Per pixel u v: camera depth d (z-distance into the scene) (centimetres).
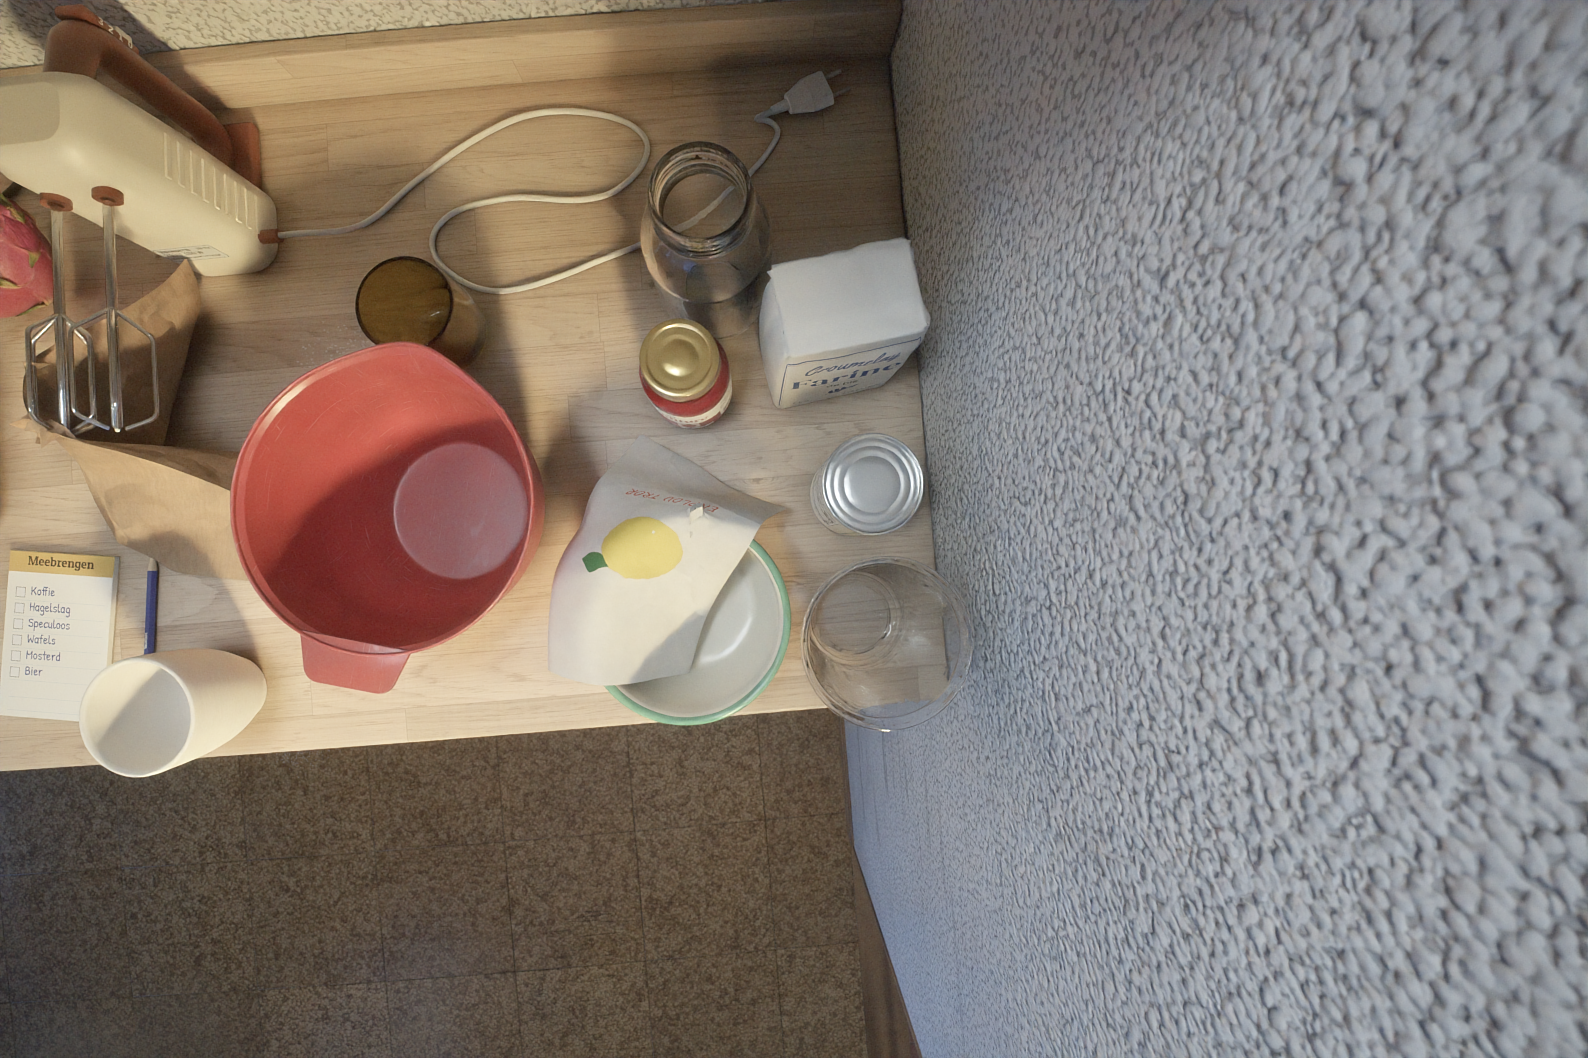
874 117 58.5
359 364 44.8
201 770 143.4
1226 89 20.1
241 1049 141.6
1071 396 31.7
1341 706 17.8
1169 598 25.3
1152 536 26.1
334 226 57.4
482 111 57.9
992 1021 51.7
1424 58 14.2
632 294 57.6
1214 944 23.9
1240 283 20.3
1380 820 16.8
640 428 57.3
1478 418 13.8
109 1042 141.2
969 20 40.1
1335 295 17.0
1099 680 31.2
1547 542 12.7
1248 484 20.7
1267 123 18.7
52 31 42.0
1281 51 17.9
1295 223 18.1
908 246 41.9
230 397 56.7
